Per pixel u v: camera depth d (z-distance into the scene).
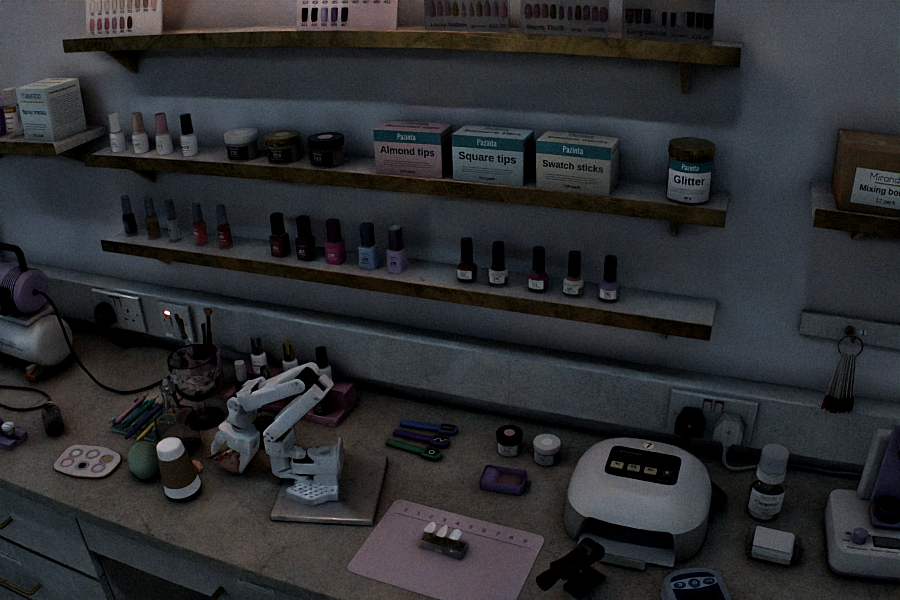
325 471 1.299
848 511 1.152
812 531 1.199
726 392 1.287
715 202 1.148
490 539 1.228
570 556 1.088
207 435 1.493
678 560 1.161
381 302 1.524
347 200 1.450
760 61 1.087
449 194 1.248
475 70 1.253
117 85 1.527
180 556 1.239
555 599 1.113
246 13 1.352
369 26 1.200
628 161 1.229
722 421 1.277
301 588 1.151
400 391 1.605
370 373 1.546
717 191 1.191
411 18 1.251
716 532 1.216
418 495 1.330
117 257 1.742
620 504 1.156
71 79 1.506
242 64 1.402
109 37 1.350
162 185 1.598
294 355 1.564
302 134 1.422
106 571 1.462
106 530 1.345
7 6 1.544
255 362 1.586
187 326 1.667
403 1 1.243
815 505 1.253
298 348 1.587
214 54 1.413
